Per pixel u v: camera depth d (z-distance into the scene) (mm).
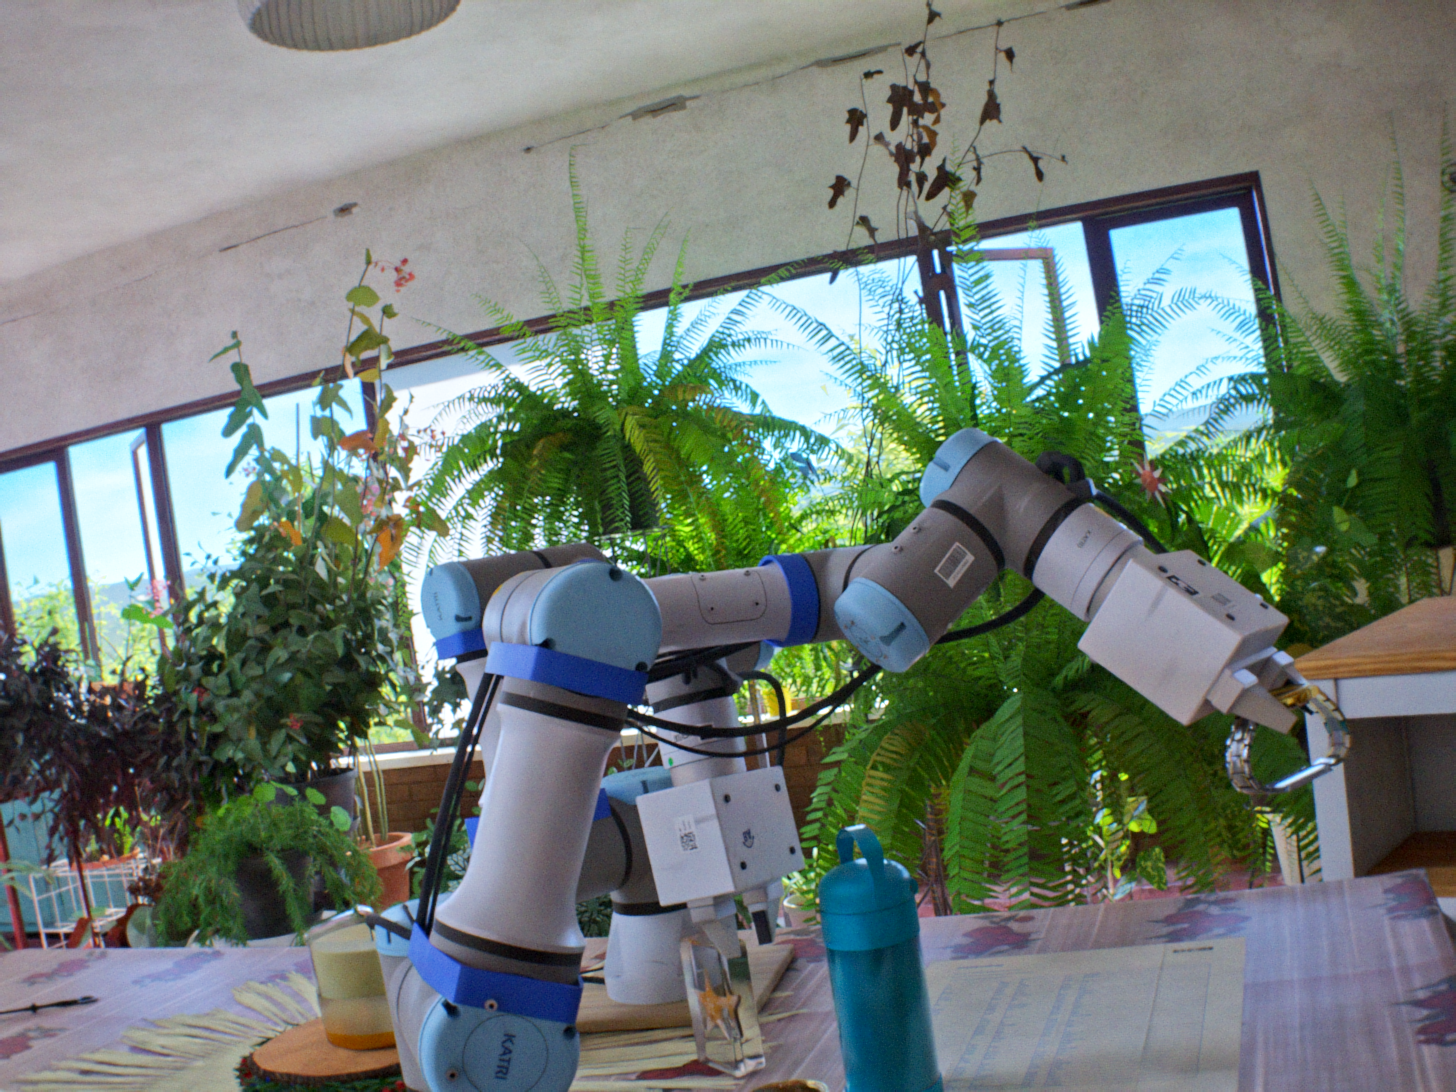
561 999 820
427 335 5295
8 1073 1419
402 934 915
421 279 5288
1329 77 4215
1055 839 2357
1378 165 4189
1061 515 924
